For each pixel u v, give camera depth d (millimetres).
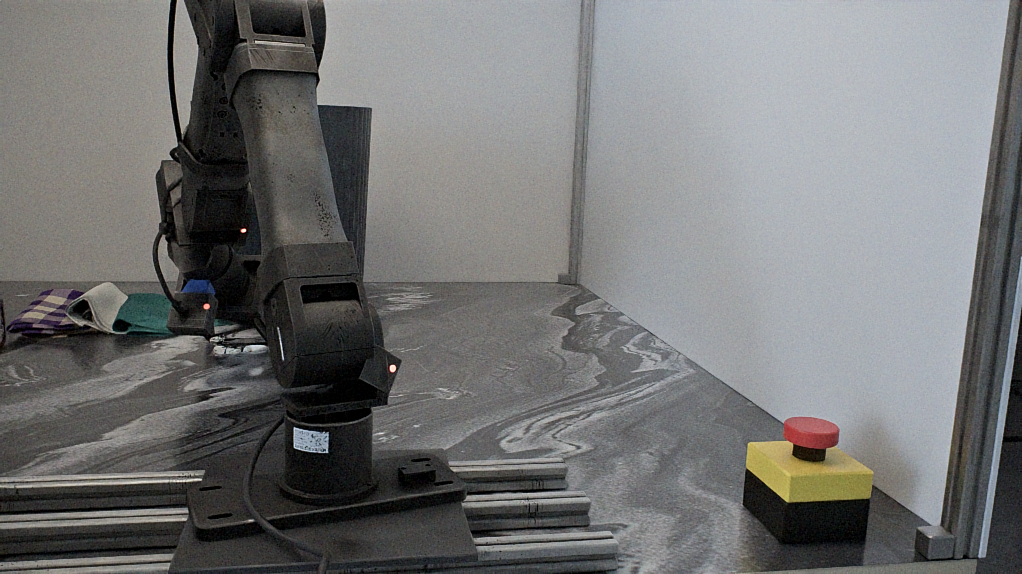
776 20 935
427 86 1588
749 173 996
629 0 1406
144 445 797
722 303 1065
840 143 816
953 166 666
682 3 1190
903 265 725
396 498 618
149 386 968
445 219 1638
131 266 1553
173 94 801
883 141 752
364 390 641
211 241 913
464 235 1650
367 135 1279
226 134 813
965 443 624
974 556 638
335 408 609
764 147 961
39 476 672
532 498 668
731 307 1041
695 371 1107
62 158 1501
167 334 1192
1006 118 592
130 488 669
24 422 844
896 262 734
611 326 1341
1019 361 4813
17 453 768
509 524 655
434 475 648
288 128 653
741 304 1015
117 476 678
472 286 1627
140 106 1508
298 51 675
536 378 1052
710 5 1100
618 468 783
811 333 865
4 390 937
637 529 665
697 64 1140
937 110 684
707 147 1109
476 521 651
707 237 1109
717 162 1080
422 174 1615
